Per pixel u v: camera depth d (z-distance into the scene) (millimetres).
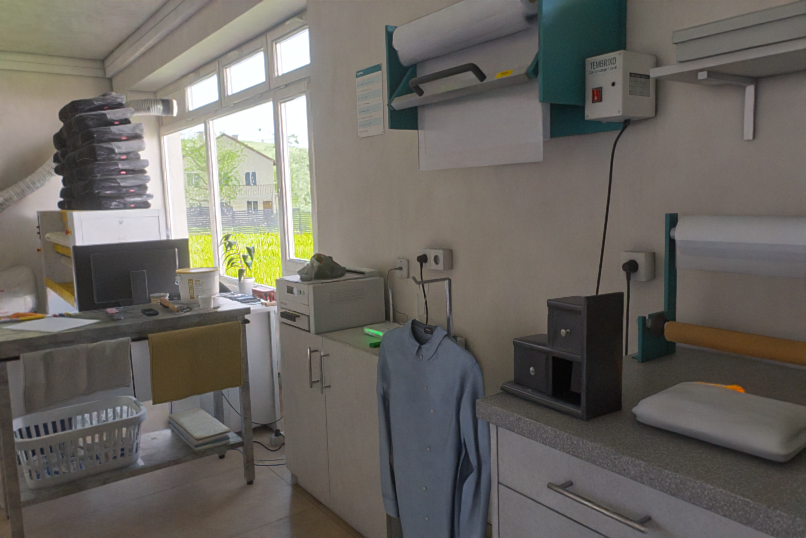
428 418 1902
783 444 955
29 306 6083
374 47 2716
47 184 6441
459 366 1704
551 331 1236
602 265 1866
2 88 6161
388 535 2246
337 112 3019
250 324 3452
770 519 839
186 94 5649
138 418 2655
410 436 1935
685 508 982
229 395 3412
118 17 5111
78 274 2974
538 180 2036
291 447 2848
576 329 1183
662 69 1380
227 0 3975
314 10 3103
